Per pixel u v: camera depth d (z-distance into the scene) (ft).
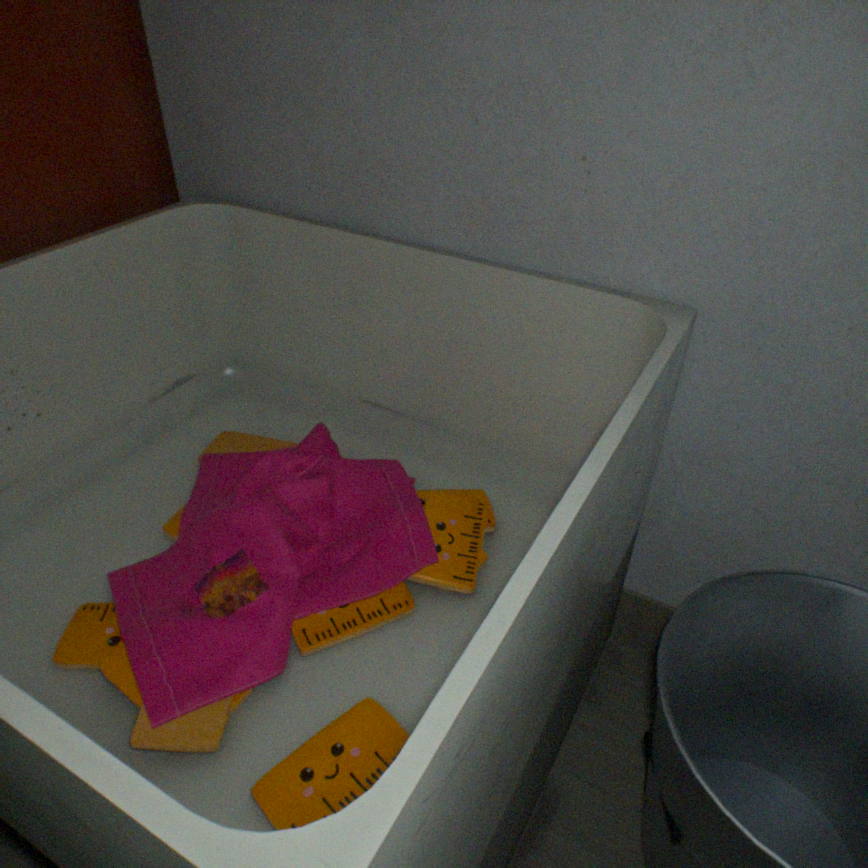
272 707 1.636
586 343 1.979
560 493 2.266
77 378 2.230
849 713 1.942
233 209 2.410
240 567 1.855
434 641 1.798
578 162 1.783
